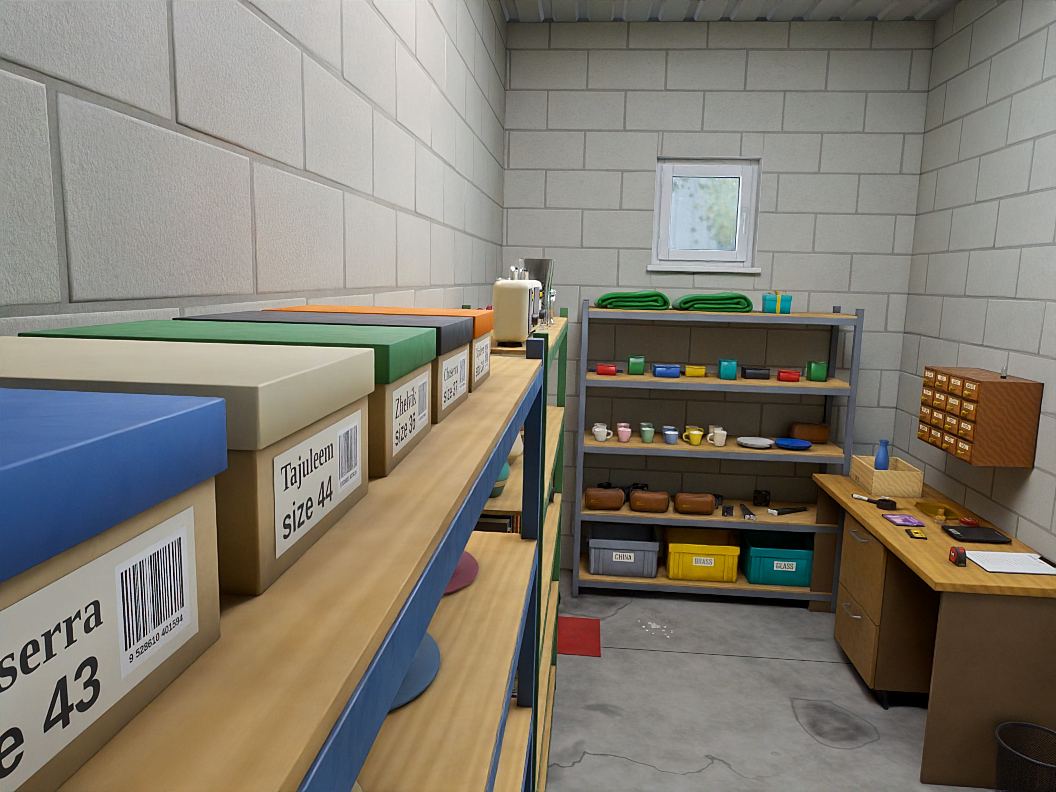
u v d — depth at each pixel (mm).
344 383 489
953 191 3866
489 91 3767
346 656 325
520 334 1759
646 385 4168
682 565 4365
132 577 271
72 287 792
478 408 939
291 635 342
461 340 930
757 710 3277
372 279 1879
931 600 3218
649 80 4330
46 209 750
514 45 4366
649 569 4387
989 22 3571
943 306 3927
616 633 3957
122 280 876
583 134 4407
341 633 345
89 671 250
